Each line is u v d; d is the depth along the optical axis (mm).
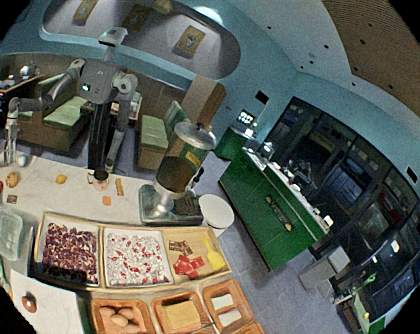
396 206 1017
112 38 498
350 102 2093
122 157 2070
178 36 2041
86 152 1685
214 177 3030
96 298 225
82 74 584
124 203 657
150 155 2058
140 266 423
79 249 326
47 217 296
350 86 1925
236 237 1939
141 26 1653
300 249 1346
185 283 431
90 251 354
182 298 412
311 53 2040
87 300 216
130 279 362
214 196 1316
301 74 3231
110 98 762
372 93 1394
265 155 2486
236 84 3099
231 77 2883
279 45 2621
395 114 1052
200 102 2067
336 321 757
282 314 1010
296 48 2270
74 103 1673
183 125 544
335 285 1533
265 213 1899
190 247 627
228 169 2720
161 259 493
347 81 1878
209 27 2074
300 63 2809
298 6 1007
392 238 882
